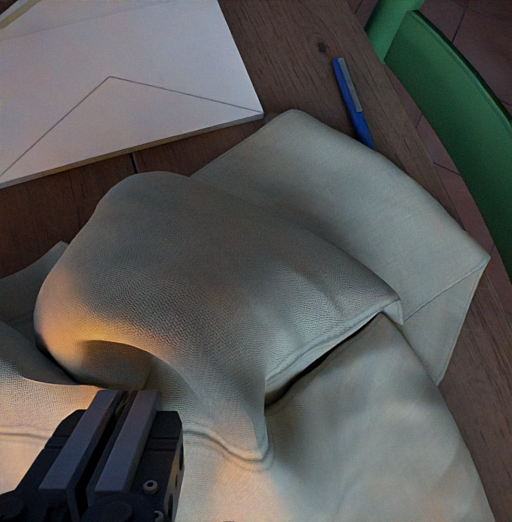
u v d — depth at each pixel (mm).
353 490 175
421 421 189
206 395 100
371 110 266
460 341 230
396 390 182
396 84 1189
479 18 1276
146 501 71
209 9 275
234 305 104
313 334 132
